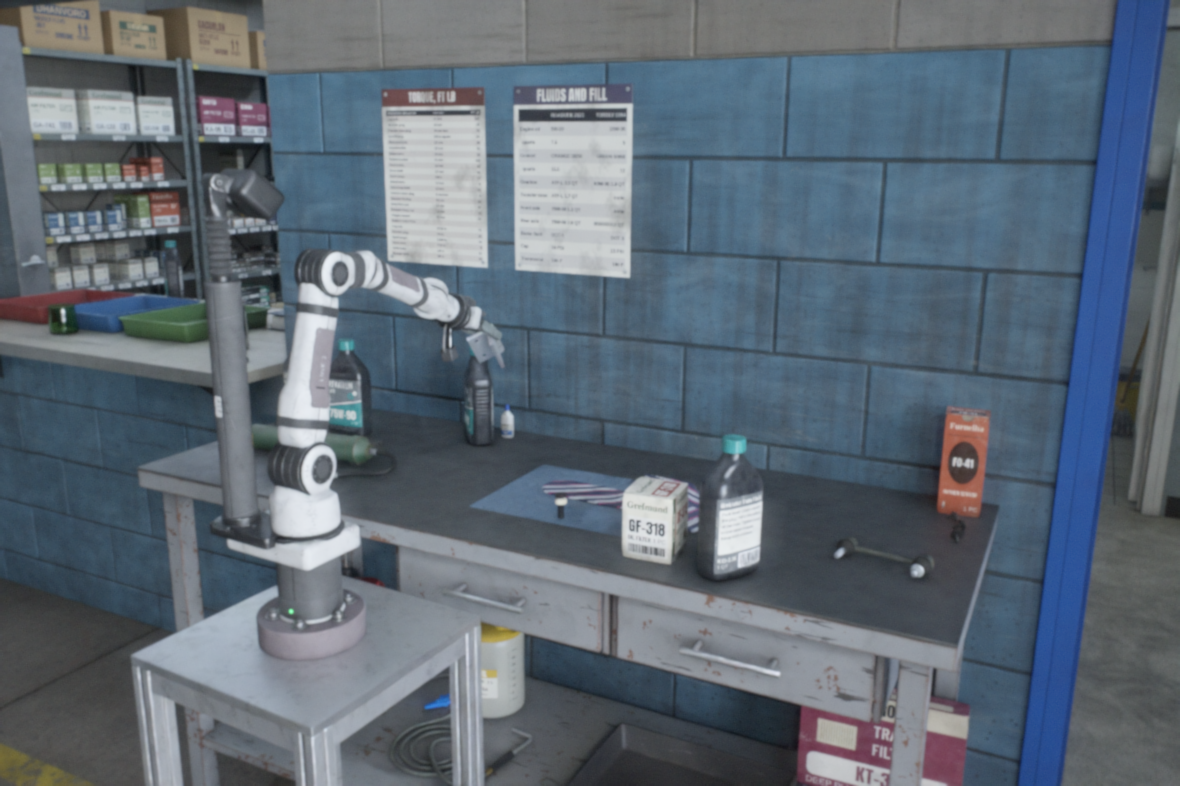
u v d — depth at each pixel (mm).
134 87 5984
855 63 1904
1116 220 1749
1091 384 1823
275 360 2768
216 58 6032
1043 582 1953
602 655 2475
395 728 2328
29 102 5108
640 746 2235
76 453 3273
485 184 2336
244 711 1413
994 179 1836
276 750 2240
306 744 1354
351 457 2143
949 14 1812
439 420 2524
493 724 2348
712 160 2079
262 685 1446
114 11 5401
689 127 2082
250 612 1672
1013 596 1981
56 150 5593
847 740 2044
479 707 1700
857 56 1900
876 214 1945
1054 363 1855
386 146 2443
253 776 2503
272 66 2554
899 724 1491
